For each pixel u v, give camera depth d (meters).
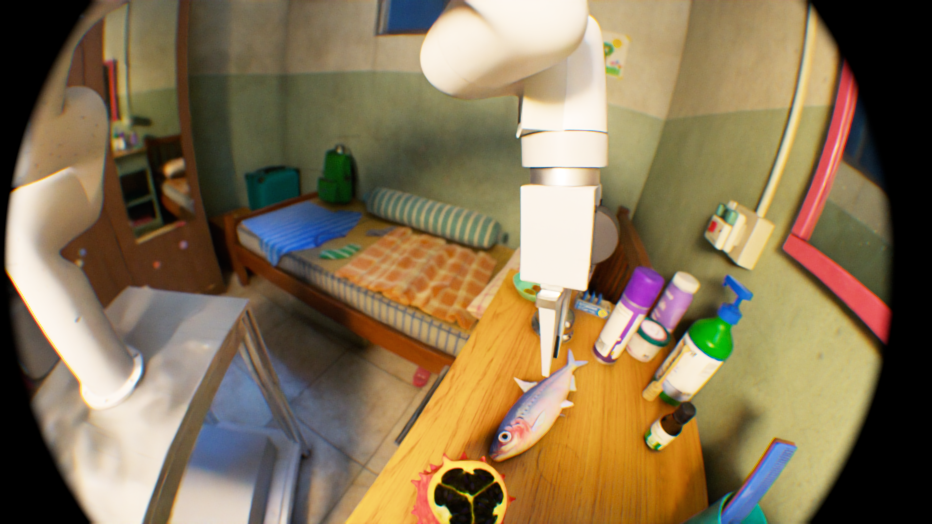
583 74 0.176
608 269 1.142
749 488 0.129
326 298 1.118
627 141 1.101
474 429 0.300
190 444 0.268
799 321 0.200
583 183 0.209
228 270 1.604
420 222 1.469
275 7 1.389
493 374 0.376
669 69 0.884
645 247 0.911
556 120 0.191
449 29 0.146
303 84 1.704
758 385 0.236
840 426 0.096
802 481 0.109
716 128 0.521
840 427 0.096
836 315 0.144
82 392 0.205
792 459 0.135
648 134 1.046
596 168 0.211
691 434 0.295
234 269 1.597
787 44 0.223
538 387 0.338
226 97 1.425
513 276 0.572
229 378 0.986
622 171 1.165
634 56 0.929
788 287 0.233
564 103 0.186
